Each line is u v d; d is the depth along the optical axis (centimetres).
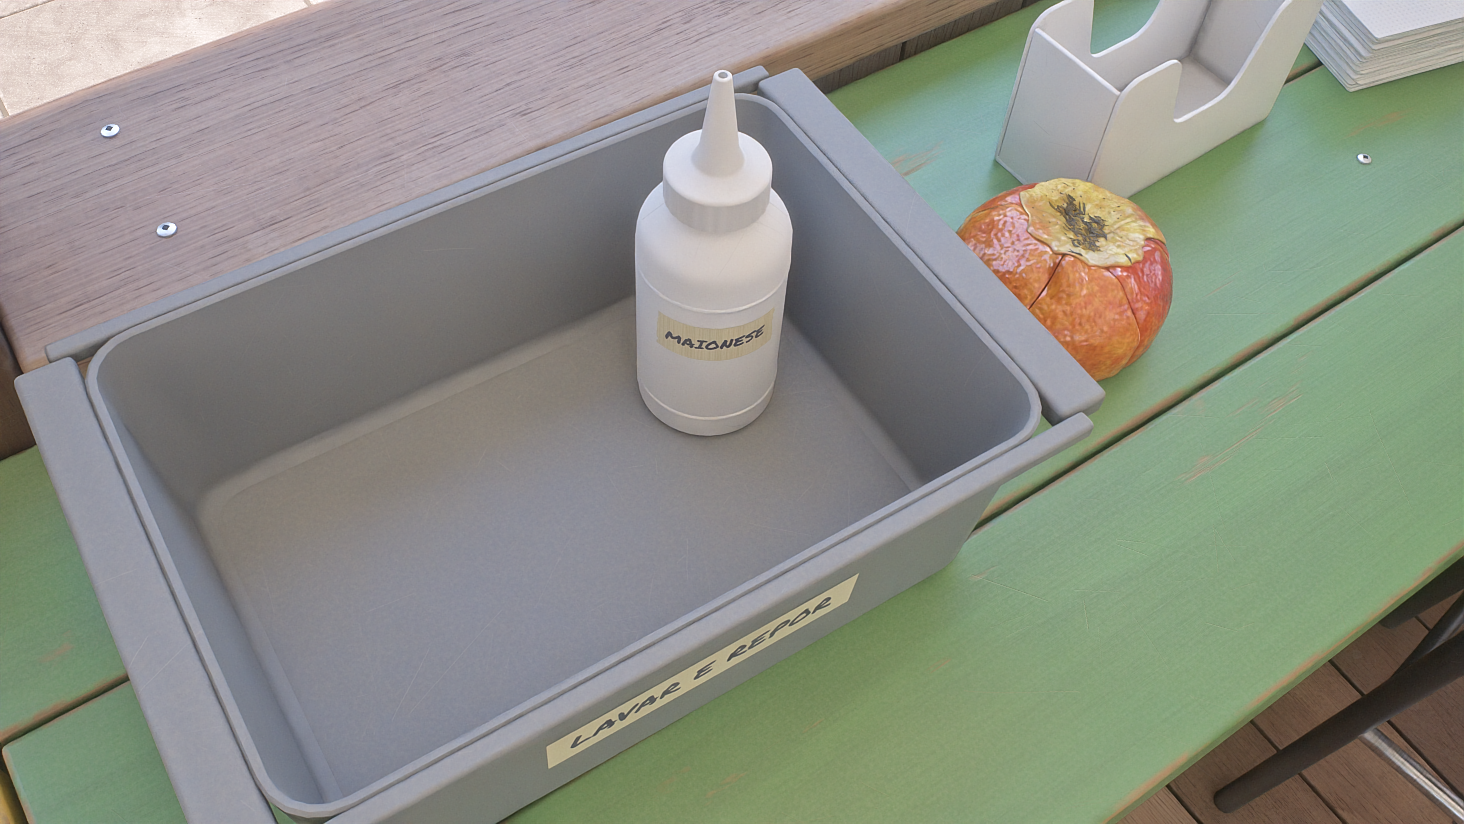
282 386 54.8
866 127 72.1
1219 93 74.6
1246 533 58.5
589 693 41.7
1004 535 57.8
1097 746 52.5
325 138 62.8
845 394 60.8
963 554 57.2
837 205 55.8
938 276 52.3
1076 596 56.3
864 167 55.5
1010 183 70.2
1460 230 69.9
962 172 70.5
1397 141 73.6
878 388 58.6
